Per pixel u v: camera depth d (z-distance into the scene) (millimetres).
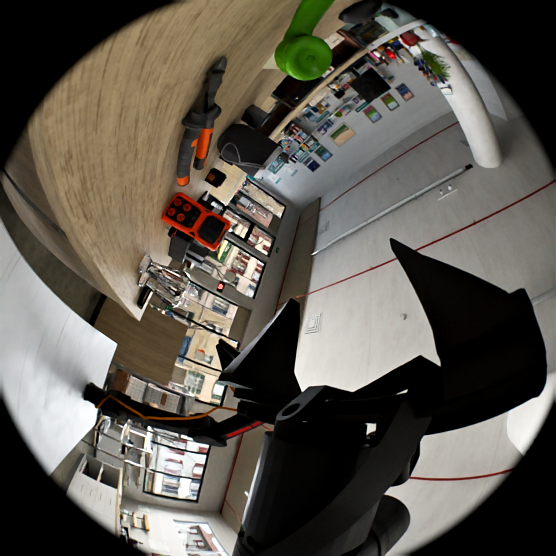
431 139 3291
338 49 828
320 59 87
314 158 6688
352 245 4851
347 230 5360
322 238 6407
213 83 98
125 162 97
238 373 105
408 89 2728
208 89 103
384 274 3518
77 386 198
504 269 1264
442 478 649
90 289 1291
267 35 69
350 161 6332
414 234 3181
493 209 1525
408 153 4128
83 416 212
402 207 3742
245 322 5858
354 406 59
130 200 146
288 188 8357
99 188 84
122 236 172
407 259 61
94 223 101
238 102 207
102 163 70
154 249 354
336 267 5016
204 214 310
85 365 245
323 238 6349
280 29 64
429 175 3179
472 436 764
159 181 189
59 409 104
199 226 309
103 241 131
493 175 1444
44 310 93
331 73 926
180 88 80
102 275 160
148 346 1861
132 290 318
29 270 57
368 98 1281
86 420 229
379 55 679
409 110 3460
